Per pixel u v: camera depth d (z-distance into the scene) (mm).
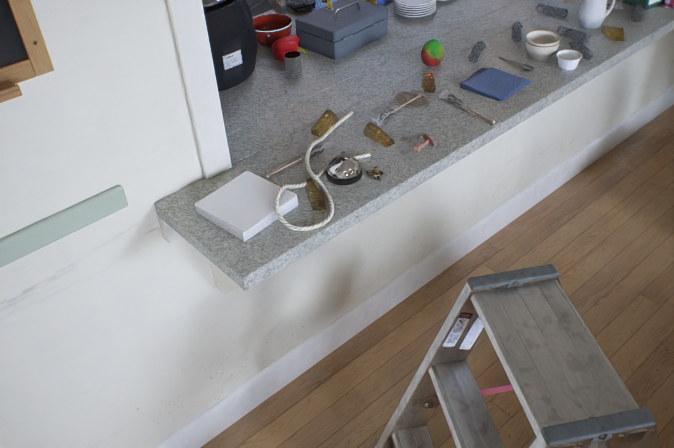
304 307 2122
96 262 1506
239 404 2091
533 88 1865
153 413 1862
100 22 1267
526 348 1331
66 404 1633
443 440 2028
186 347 1833
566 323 1377
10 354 1461
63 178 1359
